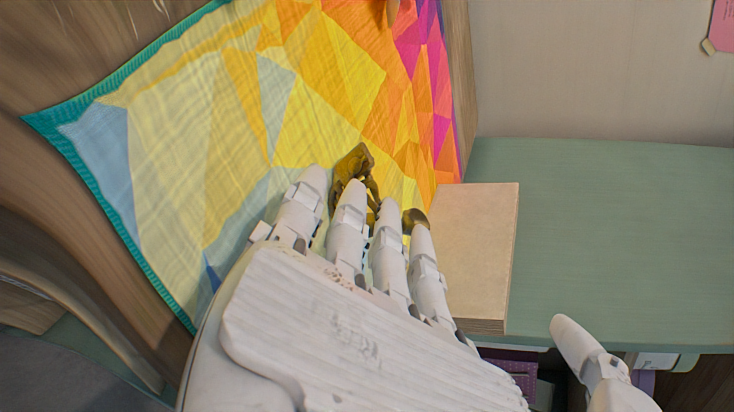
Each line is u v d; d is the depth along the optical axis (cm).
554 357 122.2
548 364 125.7
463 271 33.5
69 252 6.7
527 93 70.1
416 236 17.5
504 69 67.7
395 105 30.3
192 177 11.3
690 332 41.7
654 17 57.0
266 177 15.6
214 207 12.5
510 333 44.2
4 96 5.5
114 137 7.7
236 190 13.7
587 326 43.9
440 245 36.3
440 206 40.8
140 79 8.4
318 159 19.8
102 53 7.0
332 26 20.0
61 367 47.6
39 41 5.8
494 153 69.1
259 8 13.9
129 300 8.6
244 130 13.9
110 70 7.3
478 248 35.4
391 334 7.1
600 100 68.6
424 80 37.5
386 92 28.4
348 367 5.3
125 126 8.1
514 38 63.6
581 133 73.8
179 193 10.7
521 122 74.3
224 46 12.2
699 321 42.5
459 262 34.4
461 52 54.0
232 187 13.5
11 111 5.5
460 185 43.3
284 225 9.7
